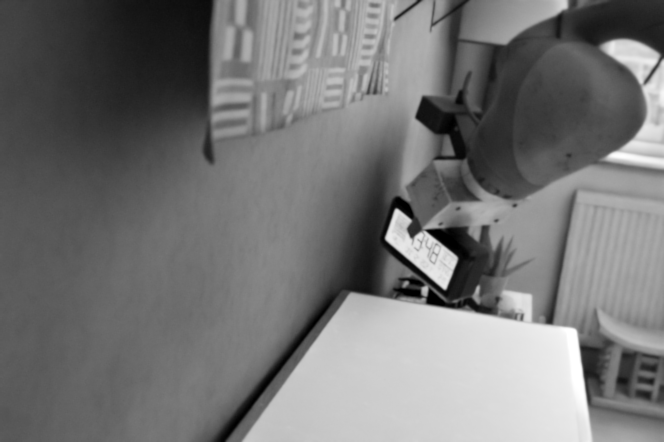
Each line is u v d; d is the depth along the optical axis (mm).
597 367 3949
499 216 1172
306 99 951
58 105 628
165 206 855
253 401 1320
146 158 793
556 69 965
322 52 976
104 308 757
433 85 3129
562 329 1736
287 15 804
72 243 682
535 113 976
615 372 3557
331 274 1779
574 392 1428
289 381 1331
